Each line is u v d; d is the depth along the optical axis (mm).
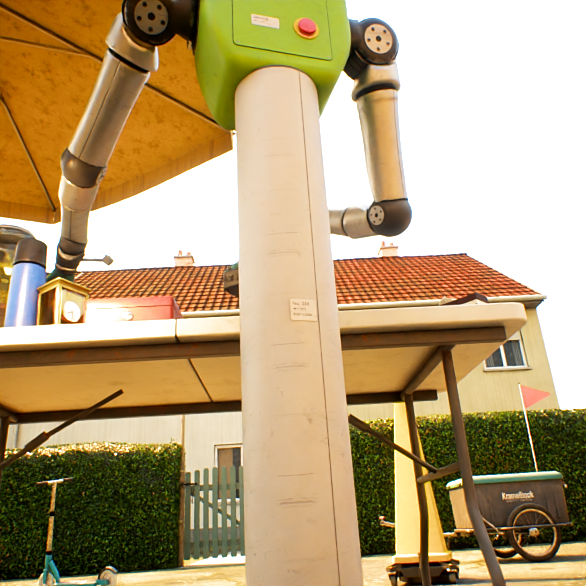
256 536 698
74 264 1505
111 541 6732
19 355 1192
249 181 890
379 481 7043
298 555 667
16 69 2581
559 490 4349
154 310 1271
